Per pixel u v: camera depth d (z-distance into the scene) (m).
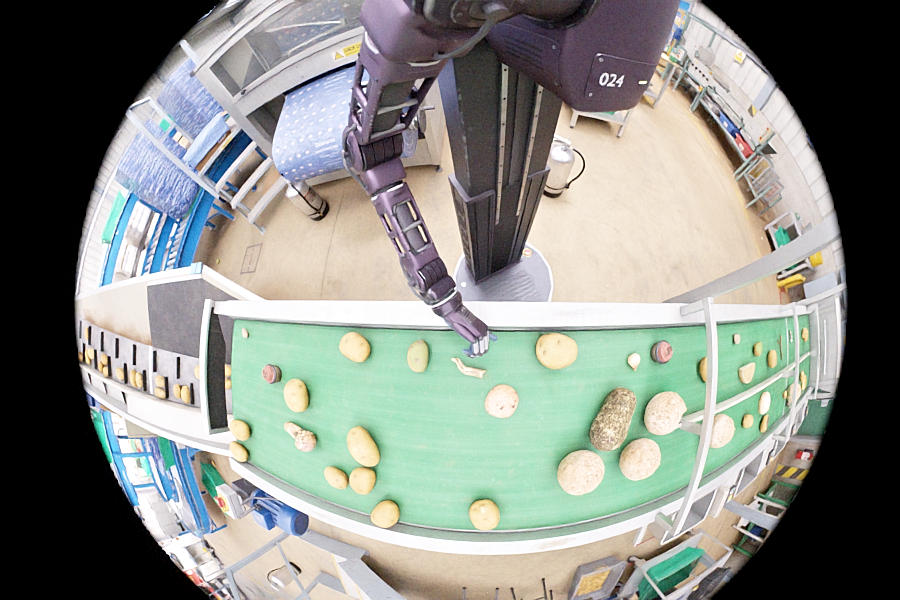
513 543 0.414
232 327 0.934
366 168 0.316
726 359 0.484
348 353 0.560
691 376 0.500
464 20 0.079
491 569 1.022
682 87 2.044
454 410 0.560
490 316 0.551
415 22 0.077
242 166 2.219
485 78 0.260
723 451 0.399
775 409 0.344
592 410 0.526
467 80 0.256
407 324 0.565
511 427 0.539
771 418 0.342
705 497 0.356
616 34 0.077
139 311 0.477
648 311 0.514
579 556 0.969
